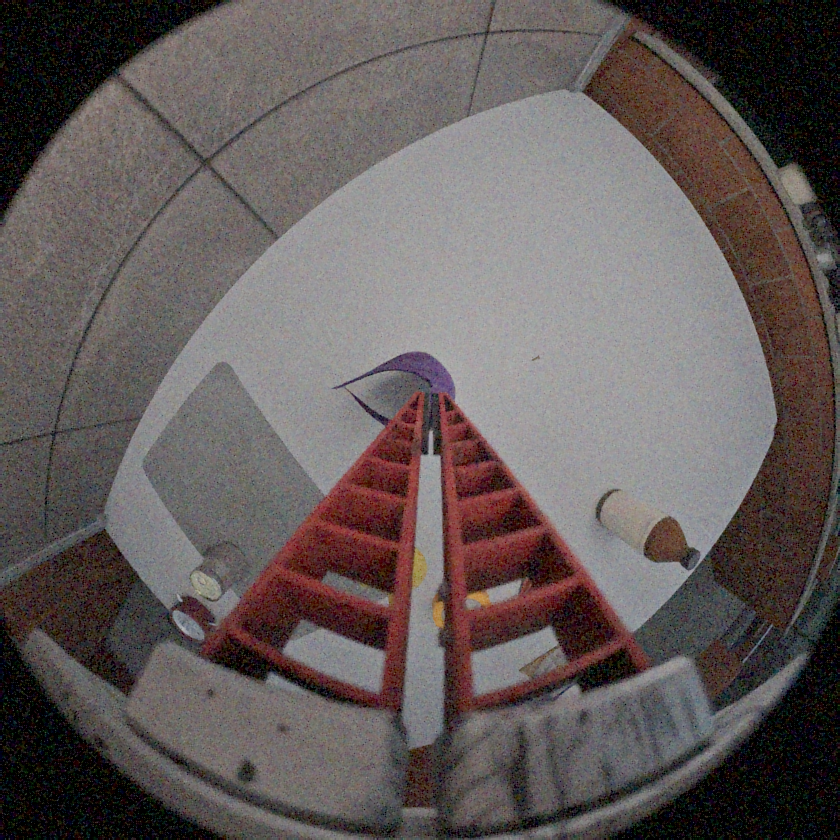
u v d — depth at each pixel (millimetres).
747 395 462
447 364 448
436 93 282
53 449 226
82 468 328
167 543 485
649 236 416
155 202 174
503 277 431
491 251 426
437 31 139
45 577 305
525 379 452
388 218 416
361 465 54
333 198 408
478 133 390
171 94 72
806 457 431
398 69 201
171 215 209
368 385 450
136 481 466
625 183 399
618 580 510
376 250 424
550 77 300
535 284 433
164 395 445
